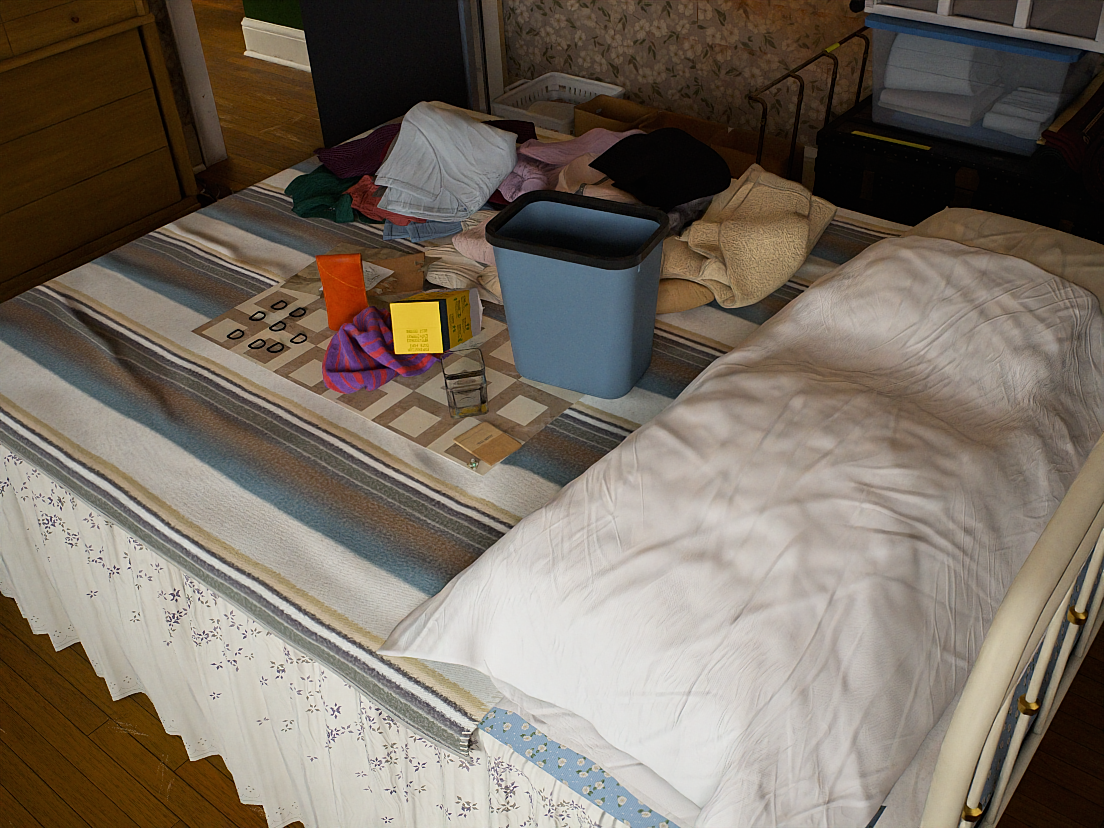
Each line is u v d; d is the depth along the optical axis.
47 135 3.458
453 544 1.660
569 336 1.869
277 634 1.605
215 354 2.117
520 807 1.427
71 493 1.896
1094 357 1.836
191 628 1.808
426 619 1.464
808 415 1.572
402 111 4.089
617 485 1.477
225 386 2.028
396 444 1.863
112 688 2.251
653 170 2.336
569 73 4.417
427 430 1.888
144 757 2.160
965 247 1.969
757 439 1.520
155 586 1.892
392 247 2.433
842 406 1.601
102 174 3.656
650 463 1.504
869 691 1.305
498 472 1.790
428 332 1.898
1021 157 3.012
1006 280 1.874
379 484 1.781
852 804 1.254
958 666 1.406
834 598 1.324
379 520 1.710
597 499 1.468
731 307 2.122
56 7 3.352
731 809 1.196
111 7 3.491
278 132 4.735
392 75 4.004
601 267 1.738
